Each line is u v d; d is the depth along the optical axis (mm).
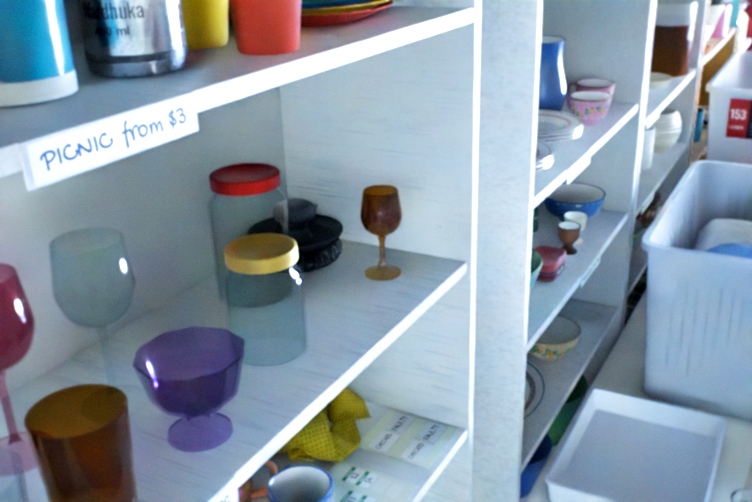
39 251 850
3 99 544
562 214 1957
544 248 1755
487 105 1280
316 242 1116
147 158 964
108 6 611
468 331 1160
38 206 839
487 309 1412
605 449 1682
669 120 2554
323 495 1011
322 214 1212
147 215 979
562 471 1618
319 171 1187
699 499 1535
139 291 988
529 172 1285
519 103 1253
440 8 994
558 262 1694
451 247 1125
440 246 1133
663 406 1744
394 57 1064
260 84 649
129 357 905
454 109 1050
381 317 975
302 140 1182
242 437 761
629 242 2082
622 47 1909
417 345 1213
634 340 2100
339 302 1015
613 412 1800
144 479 709
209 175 969
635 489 1566
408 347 1222
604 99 1734
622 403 1786
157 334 952
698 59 2603
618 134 1985
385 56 1070
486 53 1251
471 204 1086
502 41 1232
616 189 2035
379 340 923
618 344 2084
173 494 690
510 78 1246
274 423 781
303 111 1163
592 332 2025
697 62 2608
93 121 506
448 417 1233
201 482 703
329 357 892
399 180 1127
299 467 1012
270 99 1155
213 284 1075
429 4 1016
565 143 1654
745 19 3862
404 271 1095
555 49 1761
